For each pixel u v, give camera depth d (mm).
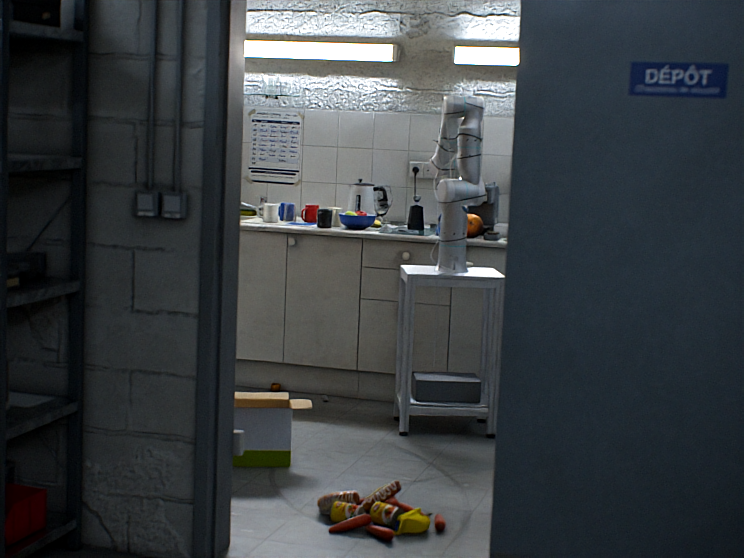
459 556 4311
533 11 3572
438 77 6897
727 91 3346
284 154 7162
